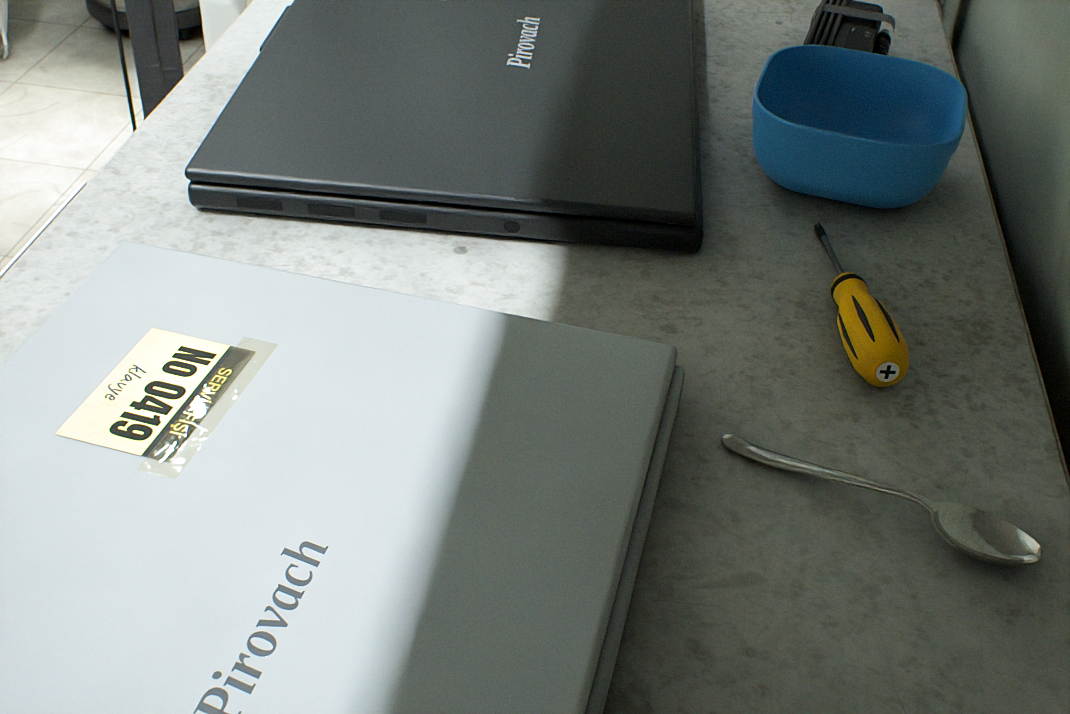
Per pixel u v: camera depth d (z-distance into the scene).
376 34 0.658
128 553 0.357
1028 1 0.655
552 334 0.452
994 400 0.471
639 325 0.499
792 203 0.583
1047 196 0.574
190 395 0.414
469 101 0.600
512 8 0.696
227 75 0.662
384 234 0.544
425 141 0.565
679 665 0.364
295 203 0.540
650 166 0.557
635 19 0.692
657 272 0.530
